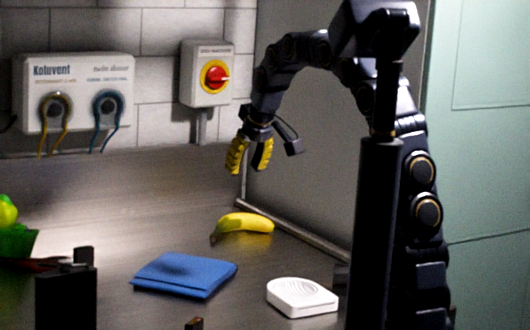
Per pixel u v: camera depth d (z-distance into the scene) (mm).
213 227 1990
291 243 1923
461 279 1832
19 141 1853
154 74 1988
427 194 1246
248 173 2174
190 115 2061
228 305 1588
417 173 1238
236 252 1848
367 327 1174
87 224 1951
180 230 1956
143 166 1997
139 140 2005
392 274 1262
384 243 1151
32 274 1659
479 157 1779
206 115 2038
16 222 1864
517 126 1820
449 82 1688
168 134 2041
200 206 2102
